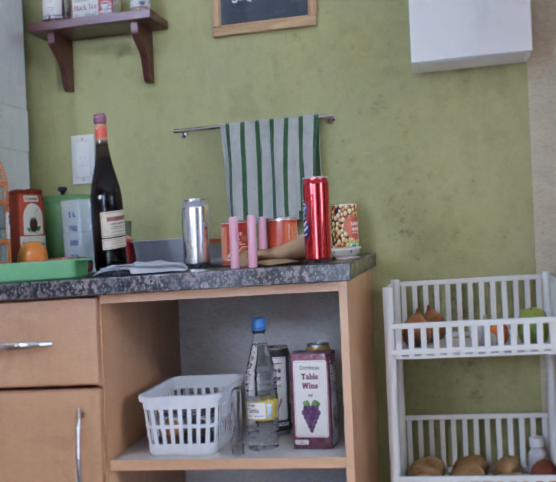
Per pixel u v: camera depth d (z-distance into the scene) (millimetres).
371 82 2348
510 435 2231
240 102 2423
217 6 2416
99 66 2510
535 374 2263
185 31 2456
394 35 2334
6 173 2380
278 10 2386
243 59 2421
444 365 2311
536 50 2259
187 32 2454
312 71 2381
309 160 2325
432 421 2272
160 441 2023
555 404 2192
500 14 2125
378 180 2345
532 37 2260
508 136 2274
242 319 2413
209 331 2433
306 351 1939
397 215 2335
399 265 2335
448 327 1978
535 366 2263
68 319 1910
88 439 1901
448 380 2309
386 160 2340
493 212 2283
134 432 2078
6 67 2405
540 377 2261
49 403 1920
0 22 2383
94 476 1899
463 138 2298
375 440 2267
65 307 1911
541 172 2257
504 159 2277
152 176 2478
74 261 1888
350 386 1801
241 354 2414
